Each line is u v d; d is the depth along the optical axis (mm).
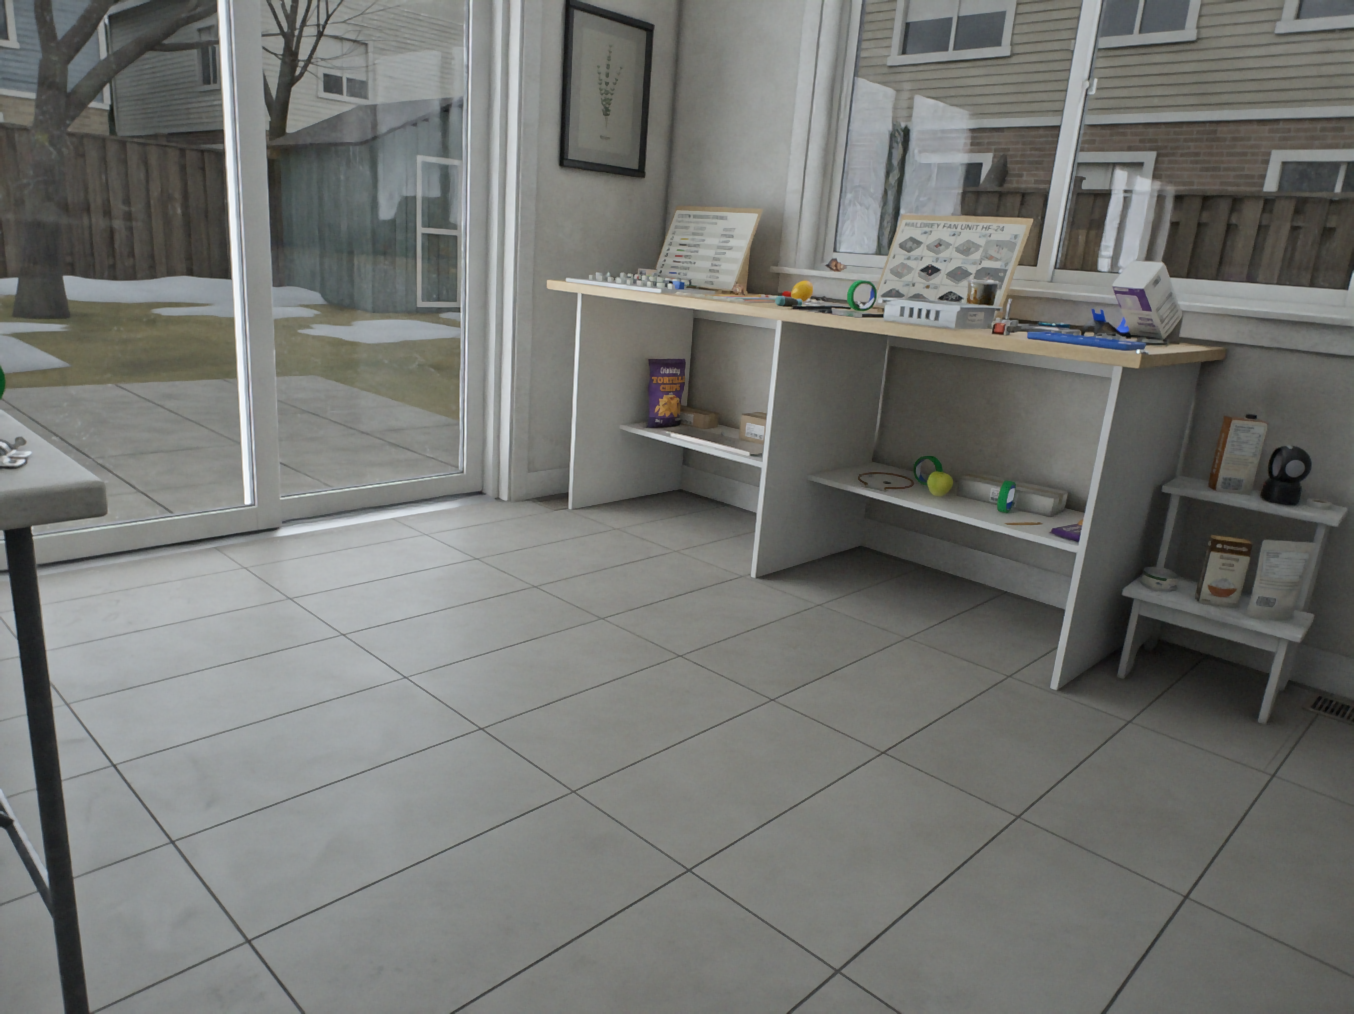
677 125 3810
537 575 2910
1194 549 2692
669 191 3893
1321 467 2450
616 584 2885
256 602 2543
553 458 3805
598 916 1461
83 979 1113
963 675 2431
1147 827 1815
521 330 3522
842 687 2309
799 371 2941
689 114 3758
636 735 2008
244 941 1356
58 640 2236
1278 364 2483
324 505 3276
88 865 1486
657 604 2750
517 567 2966
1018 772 1979
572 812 1721
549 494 3821
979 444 3102
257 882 1477
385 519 3346
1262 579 2258
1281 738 2221
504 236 3454
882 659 2490
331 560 2901
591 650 2407
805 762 1953
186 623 2380
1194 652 2704
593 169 3567
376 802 1705
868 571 3191
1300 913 1597
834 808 1797
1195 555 2692
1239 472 2447
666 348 3810
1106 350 2133
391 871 1526
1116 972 1428
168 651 2223
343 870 1520
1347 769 2099
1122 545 2484
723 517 3701
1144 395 2318
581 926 1437
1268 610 2274
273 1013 1237
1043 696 2345
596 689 2200
